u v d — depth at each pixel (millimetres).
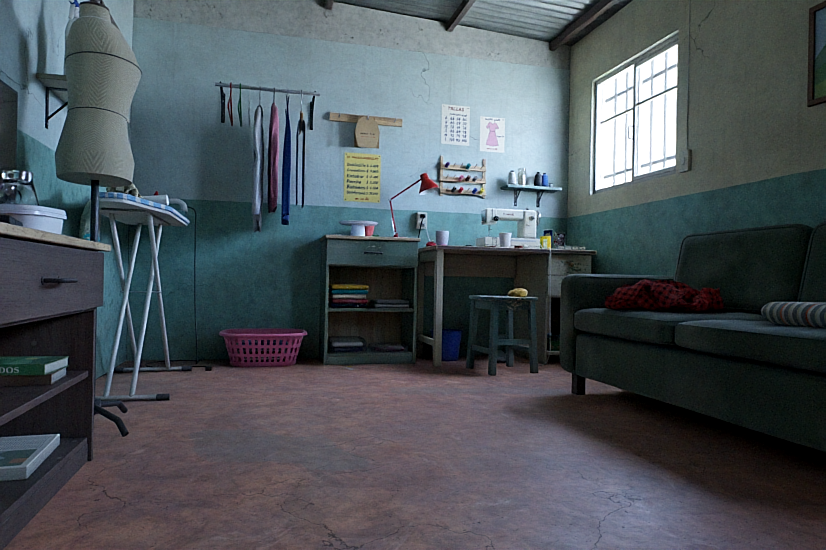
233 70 3802
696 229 3089
